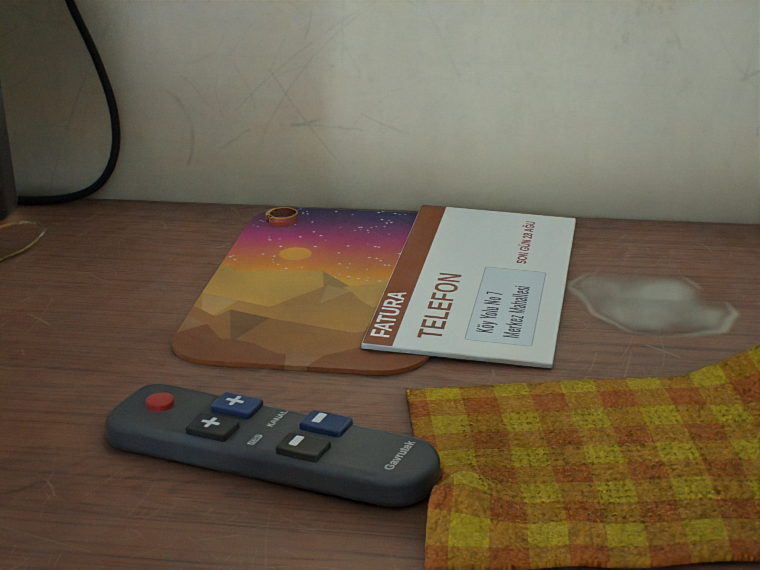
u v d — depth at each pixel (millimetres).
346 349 800
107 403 755
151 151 1017
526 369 781
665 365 783
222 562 623
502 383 767
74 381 778
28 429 731
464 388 756
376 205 1008
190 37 978
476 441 707
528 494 662
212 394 725
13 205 802
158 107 1003
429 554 619
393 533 641
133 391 766
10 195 797
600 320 835
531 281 876
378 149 991
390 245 935
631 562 612
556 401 741
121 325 840
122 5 976
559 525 636
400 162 992
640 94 948
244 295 868
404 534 640
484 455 695
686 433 711
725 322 828
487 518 638
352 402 751
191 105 998
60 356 805
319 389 764
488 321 824
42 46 997
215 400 711
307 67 975
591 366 783
